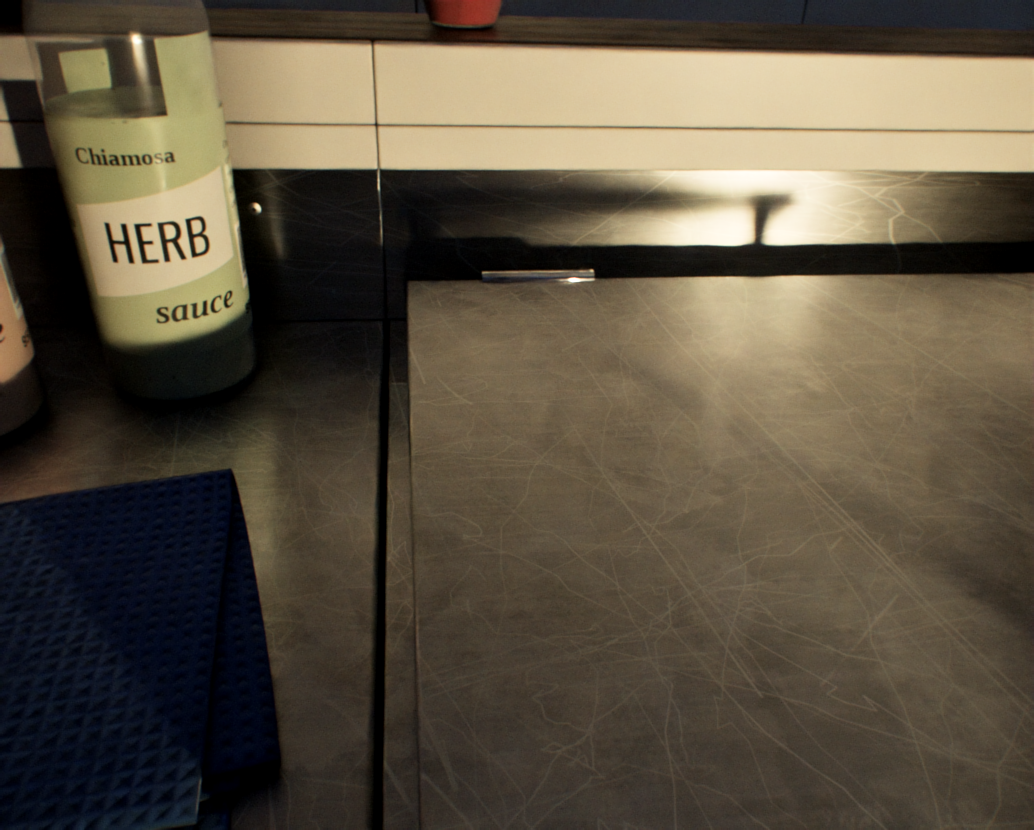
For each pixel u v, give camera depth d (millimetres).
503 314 411
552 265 516
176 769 237
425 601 242
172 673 266
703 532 273
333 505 362
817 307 433
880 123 478
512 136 457
